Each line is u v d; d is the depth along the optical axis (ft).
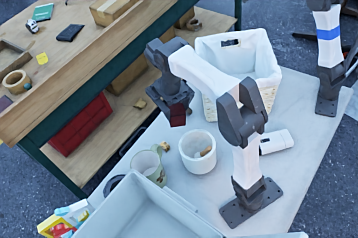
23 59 4.377
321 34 3.104
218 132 3.540
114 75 4.658
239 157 2.307
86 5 5.183
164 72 2.432
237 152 2.275
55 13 5.185
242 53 3.742
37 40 4.760
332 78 3.257
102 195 3.279
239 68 3.903
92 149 5.628
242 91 1.963
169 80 2.593
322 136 3.293
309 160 3.147
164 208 2.920
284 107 3.610
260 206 2.874
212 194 3.088
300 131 3.375
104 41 4.050
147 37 4.908
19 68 4.385
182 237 2.855
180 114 2.963
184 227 2.905
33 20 4.788
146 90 2.868
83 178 5.273
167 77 2.567
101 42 4.015
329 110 3.444
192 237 2.840
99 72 4.374
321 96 3.551
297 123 3.445
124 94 6.379
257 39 3.536
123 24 4.199
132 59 4.839
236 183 2.644
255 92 1.933
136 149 3.577
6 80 4.034
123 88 6.429
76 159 5.546
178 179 3.251
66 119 4.243
